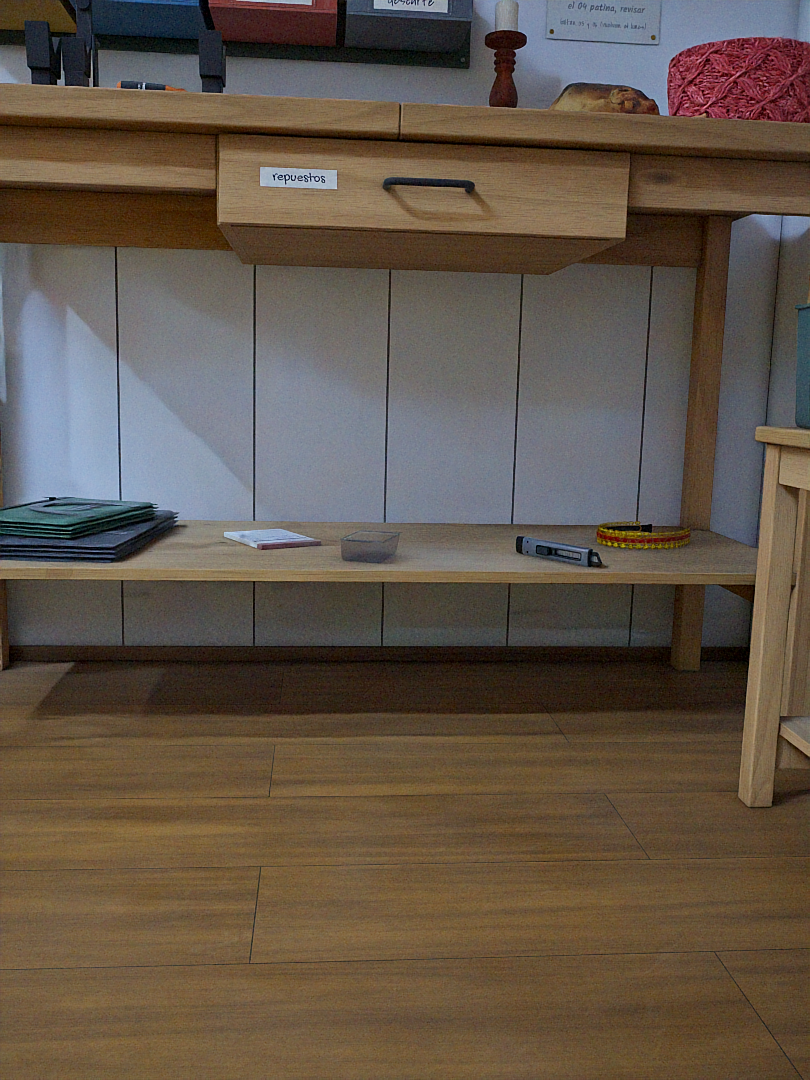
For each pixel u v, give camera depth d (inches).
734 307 75.34
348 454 74.58
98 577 54.15
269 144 50.79
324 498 74.95
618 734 62.04
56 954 36.99
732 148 51.82
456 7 63.44
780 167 53.92
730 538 70.59
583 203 52.59
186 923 39.33
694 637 76.07
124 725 61.44
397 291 73.03
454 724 63.13
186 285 71.69
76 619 74.77
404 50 70.02
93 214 68.36
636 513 77.23
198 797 51.18
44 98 48.60
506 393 74.88
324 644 76.70
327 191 51.39
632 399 75.77
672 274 74.55
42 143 50.55
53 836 46.44
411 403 74.39
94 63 57.90
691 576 57.03
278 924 39.43
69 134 50.60
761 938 39.26
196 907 40.54
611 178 52.51
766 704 50.72
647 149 52.21
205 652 75.53
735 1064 31.86
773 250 74.92
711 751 59.51
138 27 66.30
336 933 38.89
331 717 63.87
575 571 56.49
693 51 54.49
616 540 65.15
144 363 72.29
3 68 68.41
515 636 77.91
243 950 37.57
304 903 41.07
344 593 76.21
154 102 49.06
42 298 70.99
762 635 50.16
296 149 50.94
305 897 41.55
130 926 39.01
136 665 74.24
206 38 55.31
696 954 38.04
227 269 71.76
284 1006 34.27
